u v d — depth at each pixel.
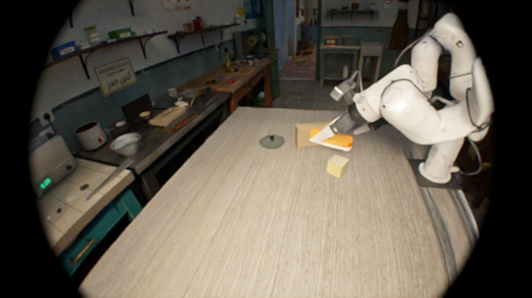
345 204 0.738
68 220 0.623
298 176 0.885
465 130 0.305
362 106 0.457
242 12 2.995
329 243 0.618
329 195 0.781
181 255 0.619
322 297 0.491
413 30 3.455
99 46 0.976
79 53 0.879
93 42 0.988
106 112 1.262
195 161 1.038
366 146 1.028
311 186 0.829
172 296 0.514
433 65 0.597
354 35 3.855
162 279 0.555
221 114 1.682
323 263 0.567
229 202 0.792
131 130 1.119
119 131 1.033
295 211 0.732
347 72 3.941
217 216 0.740
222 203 0.791
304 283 0.526
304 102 3.531
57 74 0.926
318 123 1.035
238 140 1.178
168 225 0.719
